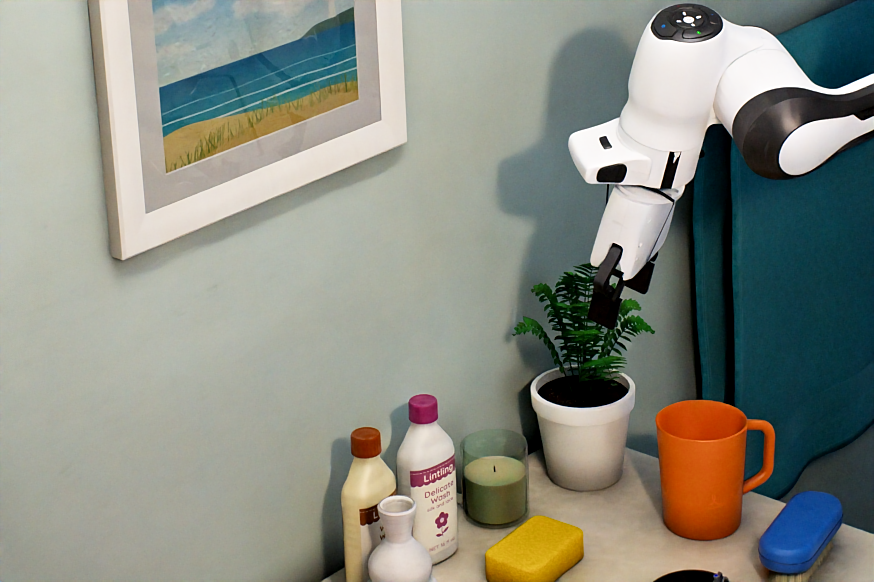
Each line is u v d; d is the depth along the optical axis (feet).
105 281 7.002
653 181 7.178
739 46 7.081
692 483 8.087
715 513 8.129
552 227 8.826
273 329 7.652
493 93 8.376
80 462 7.059
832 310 10.048
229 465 7.602
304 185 7.644
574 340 8.262
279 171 7.453
